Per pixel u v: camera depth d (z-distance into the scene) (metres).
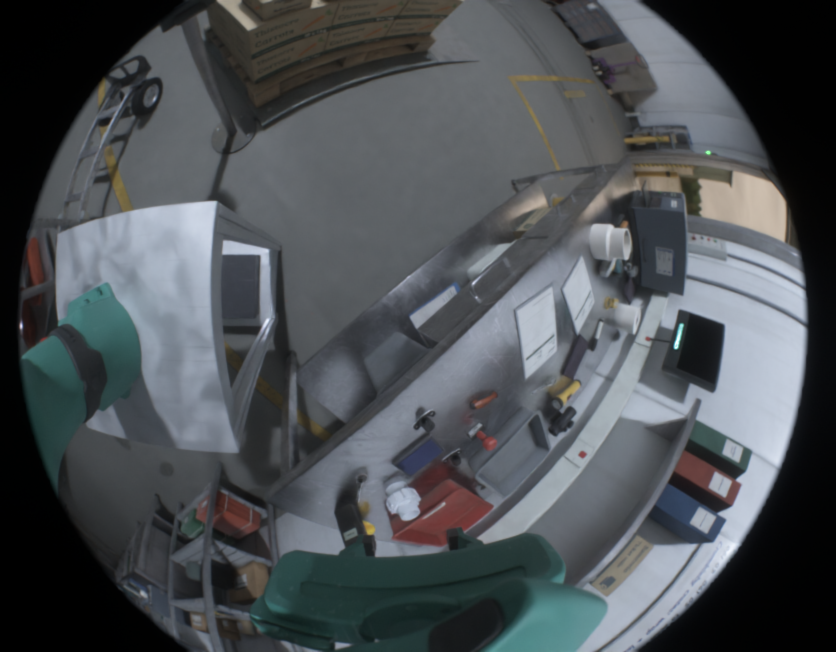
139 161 0.477
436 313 0.636
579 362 0.722
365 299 1.308
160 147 0.531
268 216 0.975
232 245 0.823
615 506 0.452
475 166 1.363
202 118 0.605
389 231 1.261
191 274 0.221
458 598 0.073
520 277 0.505
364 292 1.295
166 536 0.626
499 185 1.478
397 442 0.473
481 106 1.243
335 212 1.114
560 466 0.669
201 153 0.692
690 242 0.779
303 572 0.092
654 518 0.294
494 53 1.110
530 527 0.587
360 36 0.587
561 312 0.611
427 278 1.188
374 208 1.191
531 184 1.331
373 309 1.112
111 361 0.130
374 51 0.797
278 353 1.171
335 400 1.145
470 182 1.380
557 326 0.618
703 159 1.009
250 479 1.239
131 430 0.191
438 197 1.322
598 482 0.562
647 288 0.954
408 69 0.971
